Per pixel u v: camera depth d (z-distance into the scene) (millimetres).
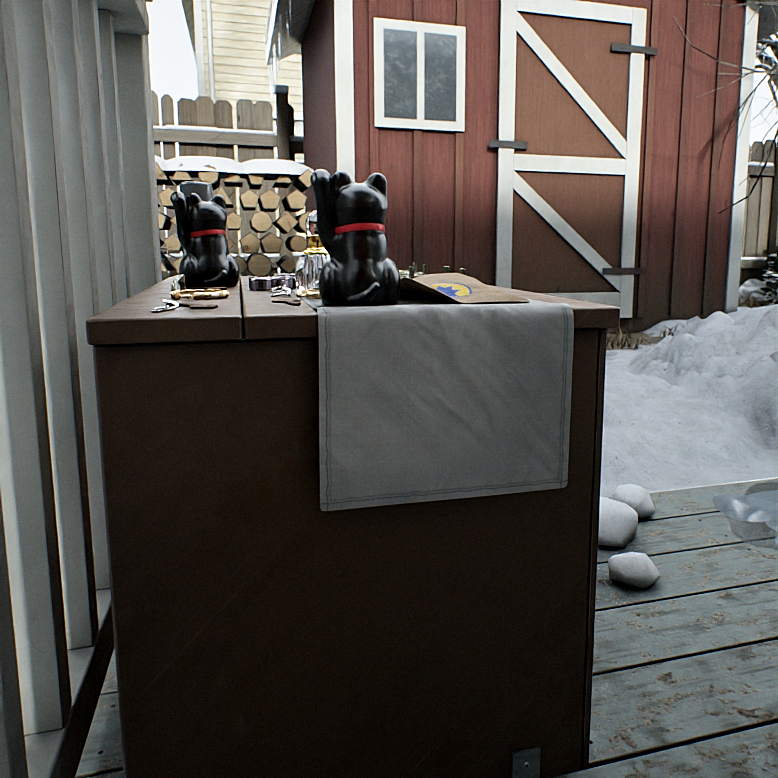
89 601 690
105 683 879
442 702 644
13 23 517
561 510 651
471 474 597
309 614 592
